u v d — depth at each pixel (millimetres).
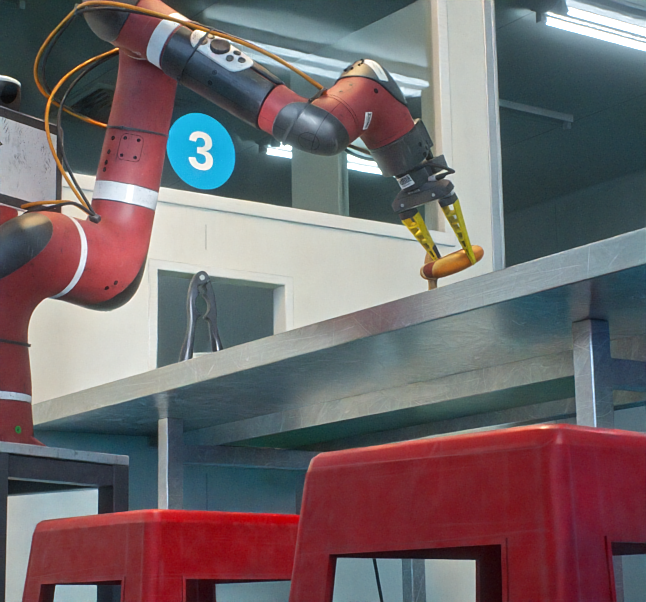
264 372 2573
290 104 2303
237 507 3543
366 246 3890
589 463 1124
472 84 4196
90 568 1962
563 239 9146
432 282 2569
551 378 2438
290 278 3735
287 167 8487
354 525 1235
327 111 2303
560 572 1078
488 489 1139
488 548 1449
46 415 3158
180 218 3592
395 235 3942
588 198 9006
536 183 8892
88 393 3009
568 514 1093
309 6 6257
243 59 2338
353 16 6370
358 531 1230
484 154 4176
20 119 2520
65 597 3265
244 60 2337
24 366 2404
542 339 2310
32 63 6838
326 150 2316
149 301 3502
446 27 4169
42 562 2046
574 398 2840
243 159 8324
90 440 3362
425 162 2481
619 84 7249
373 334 2258
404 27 4598
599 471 1129
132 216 2534
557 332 2255
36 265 2375
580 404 2149
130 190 2534
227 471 3545
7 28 6430
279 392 2804
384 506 1215
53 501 3288
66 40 6575
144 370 3468
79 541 1994
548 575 1081
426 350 2388
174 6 6232
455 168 4107
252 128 7801
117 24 2391
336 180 4792
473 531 1141
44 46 2483
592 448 1131
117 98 2577
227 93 2334
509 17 6411
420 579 3405
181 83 2391
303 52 6765
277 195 9045
